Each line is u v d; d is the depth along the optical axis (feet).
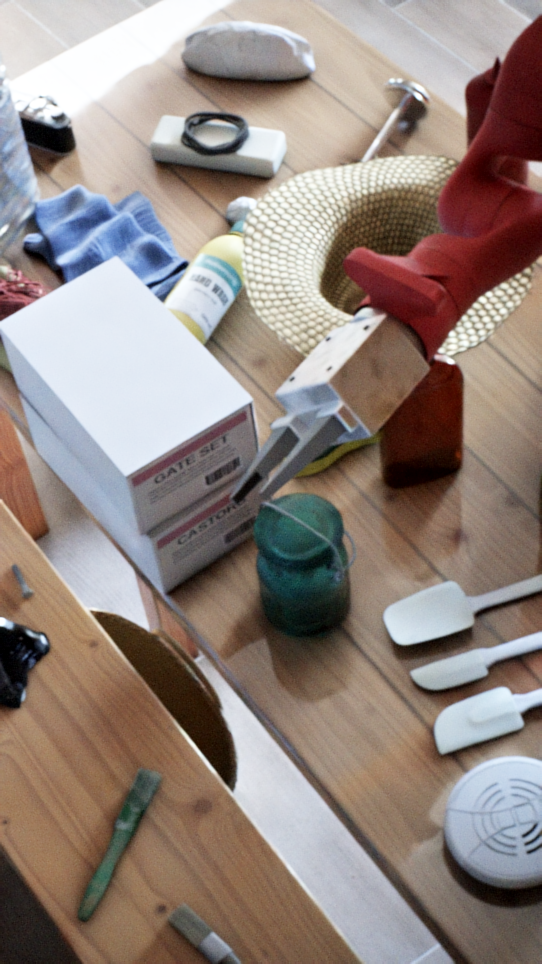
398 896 7.731
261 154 6.963
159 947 6.414
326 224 6.435
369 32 11.153
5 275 6.935
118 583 9.054
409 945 7.582
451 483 5.984
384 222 6.543
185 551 5.858
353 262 4.412
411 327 4.436
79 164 7.311
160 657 8.015
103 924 6.517
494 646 5.580
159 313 5.782
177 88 7.471
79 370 5.710
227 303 6.529
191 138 7.045
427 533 5.888
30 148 7.435
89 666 7.195
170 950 6.398
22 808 6.880
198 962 6.345
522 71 4.423
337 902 7.783
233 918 6.417
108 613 8.099
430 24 11.087
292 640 5.763
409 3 11.254
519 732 5.382
